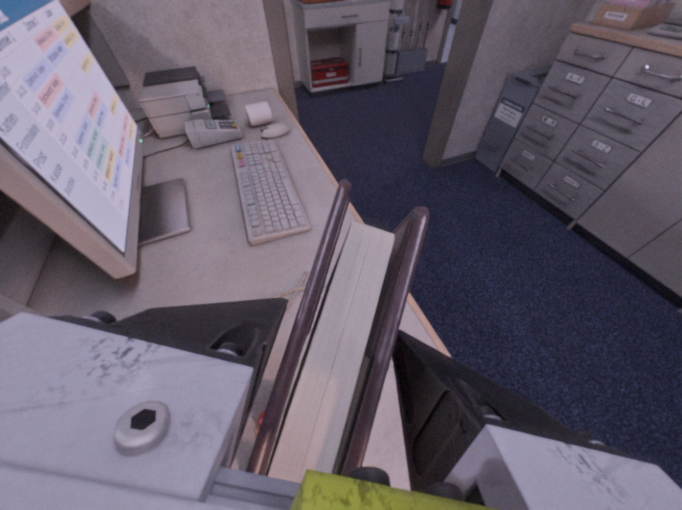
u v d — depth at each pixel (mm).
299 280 531
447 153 1999
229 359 53
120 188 505
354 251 113
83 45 577
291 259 566
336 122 2588
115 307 498
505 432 53
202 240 606
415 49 3355
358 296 107
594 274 1392
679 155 1087
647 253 1274
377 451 352
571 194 1507
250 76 1165
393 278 109
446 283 1371
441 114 1774
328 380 97
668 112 1080
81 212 366
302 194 709
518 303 1290
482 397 70
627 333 1185
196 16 967
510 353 1137
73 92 462
